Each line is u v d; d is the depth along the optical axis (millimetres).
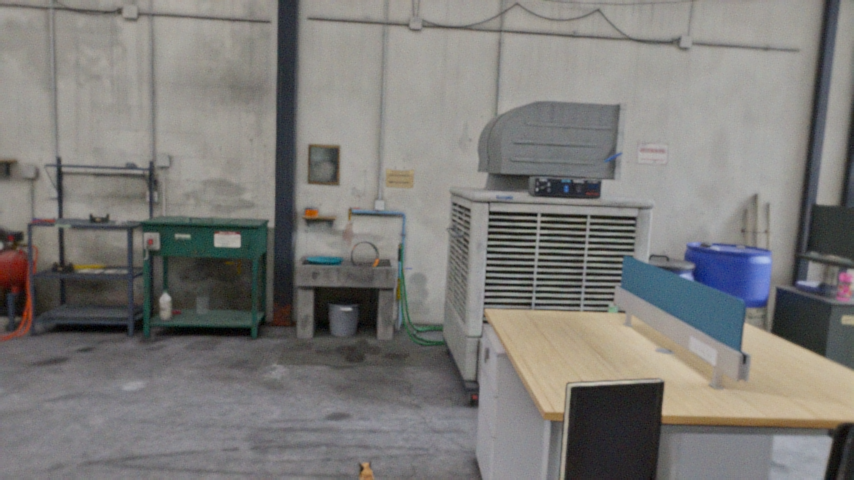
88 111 4894
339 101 5085
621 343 2334
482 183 5294
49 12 4775
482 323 3612
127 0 4822
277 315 5102
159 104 4943
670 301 2212
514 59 5191
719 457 2527
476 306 3561
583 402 815
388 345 4708
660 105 5372
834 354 3819
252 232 4599
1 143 4856
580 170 3729
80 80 4859
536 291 3632
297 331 4763
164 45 4891
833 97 5528
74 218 4921
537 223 3581
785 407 1740
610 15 5229
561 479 834
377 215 5235
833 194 5645
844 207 4976
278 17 4812
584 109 3685
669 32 5300
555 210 3542
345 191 5182
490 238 3563
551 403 1690
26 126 4860
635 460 848
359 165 5167
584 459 827
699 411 1680
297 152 5101
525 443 2485
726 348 1798
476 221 3498
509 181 3835
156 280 5111
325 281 4696
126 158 4968
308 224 5178
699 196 5513
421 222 5281
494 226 3557
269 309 5239
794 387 1915
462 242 3871
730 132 5469
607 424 829
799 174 5586
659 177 5452
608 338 2398
